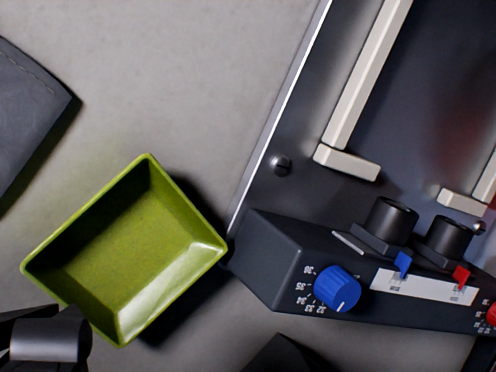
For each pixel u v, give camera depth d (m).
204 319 0.412
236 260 0.376
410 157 0.435
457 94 0.435
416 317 0.416
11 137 0.294
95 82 0.312
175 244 0.369
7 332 0.210
